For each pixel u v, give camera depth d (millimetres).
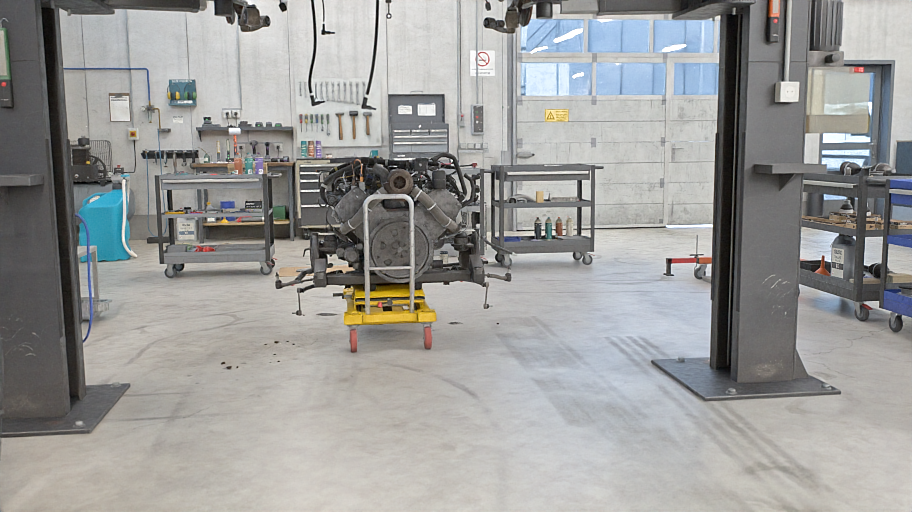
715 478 2888
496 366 4345
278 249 9182
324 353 4648
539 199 7622
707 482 2855
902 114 11280
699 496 2744
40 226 3440
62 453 3184
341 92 10264
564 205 7631
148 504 2726
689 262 7173
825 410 3593
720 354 4213
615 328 5188
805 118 3807
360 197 4748
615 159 10793
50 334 3501
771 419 3485
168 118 10071
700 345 4741
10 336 3481
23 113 3376
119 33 9876
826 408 3619
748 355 3921
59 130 3671
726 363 4223
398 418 3546
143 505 2719
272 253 7607
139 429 3442
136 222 10178
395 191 4700
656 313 5620
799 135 3813
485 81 10502
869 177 5162
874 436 3276
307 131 10271
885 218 4981
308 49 10177
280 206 10134
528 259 8218
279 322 5460
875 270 5665
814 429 3361
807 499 2713
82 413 3590
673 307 5814
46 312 3487
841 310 5656
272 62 10142
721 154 4025
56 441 3313
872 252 8464
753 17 3714
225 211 7609
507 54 10491
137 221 10178
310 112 10247
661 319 5432
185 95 9980
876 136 11475
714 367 4168
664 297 6183
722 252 4142
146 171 10117
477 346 4771
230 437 3338
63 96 3640
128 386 4006
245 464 3056
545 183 10715
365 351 4683
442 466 3019
